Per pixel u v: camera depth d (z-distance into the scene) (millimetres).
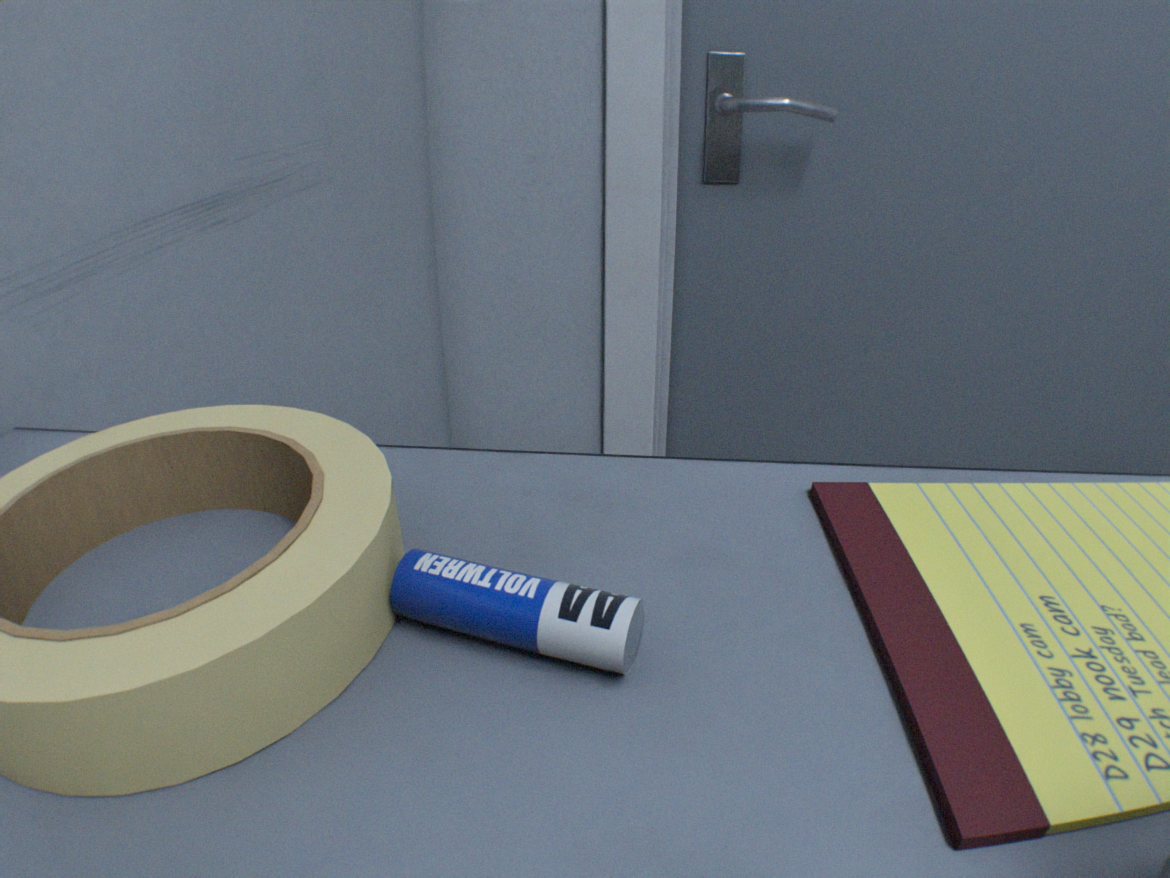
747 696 124
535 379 842
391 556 141
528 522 176
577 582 155
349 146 530
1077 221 763
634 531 173
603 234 758
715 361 895
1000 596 141
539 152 723
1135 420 871
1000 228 781
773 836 97
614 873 93
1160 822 89
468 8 659
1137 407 862
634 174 715
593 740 116
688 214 815
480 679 128
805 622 142
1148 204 739
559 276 784
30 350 236
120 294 289
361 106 544
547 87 692
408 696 124
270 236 424
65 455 157
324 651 117
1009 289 813
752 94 746
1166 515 167
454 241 774
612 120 691
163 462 169
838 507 175
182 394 344
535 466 202
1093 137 714
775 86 739
